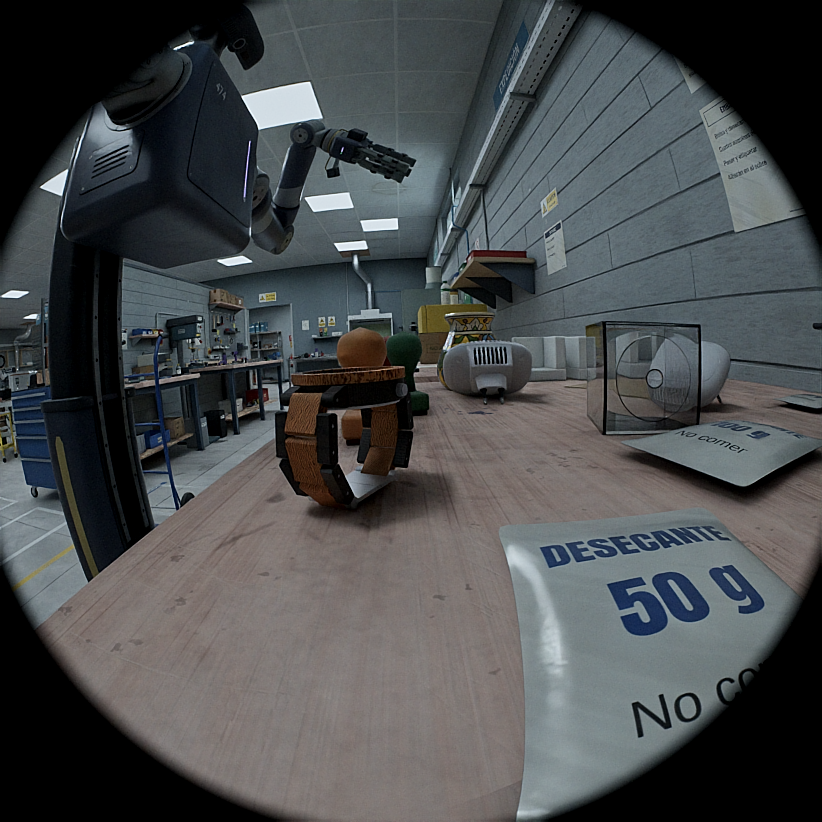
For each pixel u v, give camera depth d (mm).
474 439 257
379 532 129
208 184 366
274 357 6514
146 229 346
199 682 54
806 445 125
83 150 257
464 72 1997
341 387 135
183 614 76
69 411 367
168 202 305
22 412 1928
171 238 400
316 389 139
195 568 100
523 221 1807
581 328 1323
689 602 53
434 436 273
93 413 401
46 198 2225
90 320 392
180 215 342
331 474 130
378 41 1622
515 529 111
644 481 152
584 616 60
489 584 94
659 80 527
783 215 353
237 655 65
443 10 1315
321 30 1438
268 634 74
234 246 509
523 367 431
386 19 1394
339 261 8272
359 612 85
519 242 1923
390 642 73
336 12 1282
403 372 154
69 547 1484
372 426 190
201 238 430
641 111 655
